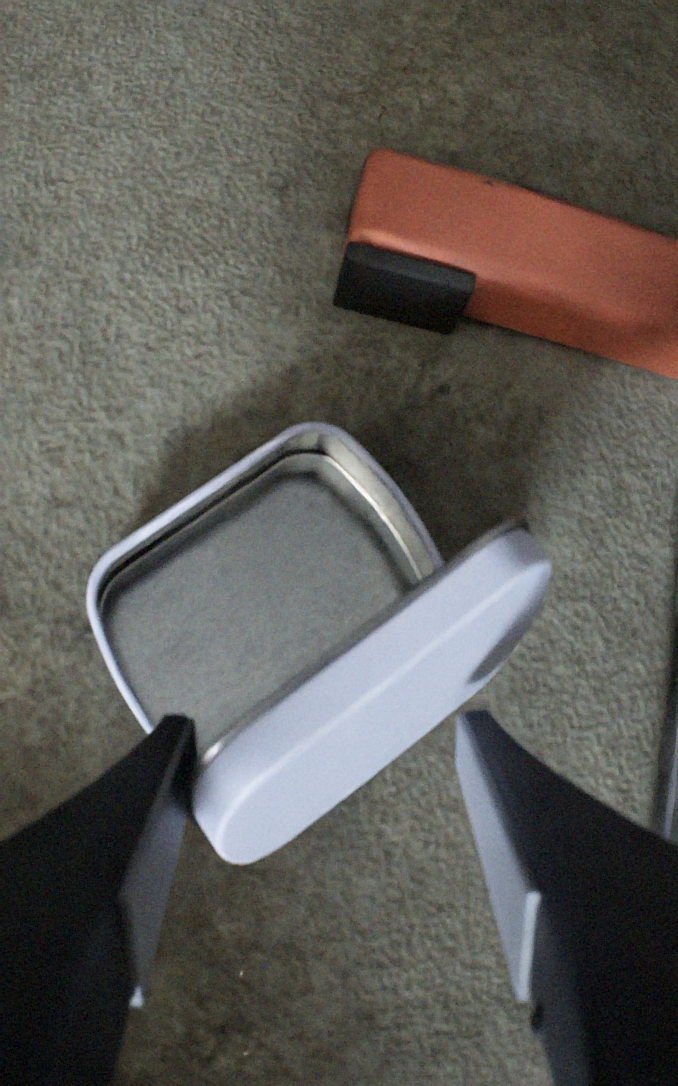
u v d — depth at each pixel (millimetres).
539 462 178
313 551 166
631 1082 56
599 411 183
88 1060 67
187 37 195
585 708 166
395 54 201
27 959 71
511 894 92
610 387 185
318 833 154
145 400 170
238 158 187
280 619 162
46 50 189
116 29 193
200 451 169
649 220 199
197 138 187
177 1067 139
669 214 201
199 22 196
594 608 172
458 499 174
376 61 200
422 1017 148
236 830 113
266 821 120
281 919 149
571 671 168
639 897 80
